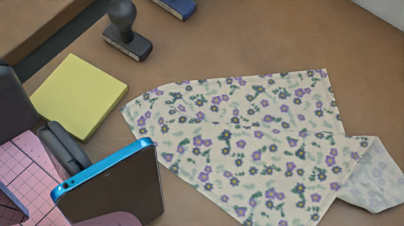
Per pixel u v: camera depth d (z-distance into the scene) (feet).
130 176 1.211
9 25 1.946
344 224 1.624
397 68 1.891
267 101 1.815
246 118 1.783
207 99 1.814
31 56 2.118
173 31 1.949
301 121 1.782
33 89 1.824
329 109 1.805
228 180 1.679
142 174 1.245
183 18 1.944
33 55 2.124
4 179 1.660
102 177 1.123
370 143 1.698
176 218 1.623
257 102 1.812
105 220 1.349
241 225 1.616
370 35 1.956
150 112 1.779
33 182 1.657
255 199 1.651
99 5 2.278
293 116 1.790
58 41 2.200
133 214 1.443
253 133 1.705
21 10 1.979
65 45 2.257
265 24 1.971
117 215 1.372
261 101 1.815
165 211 1.632
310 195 1.651
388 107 1.817
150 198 1.419
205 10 1.997
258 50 1.917
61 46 2.239
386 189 1.671
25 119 1.666
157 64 1.881
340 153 1.691
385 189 1.670
